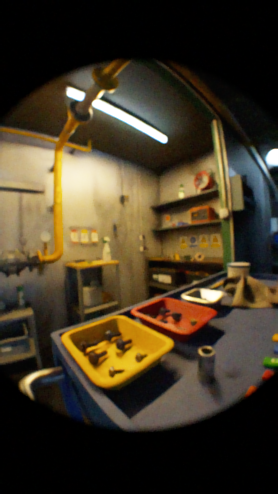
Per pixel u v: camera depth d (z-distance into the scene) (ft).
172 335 0.898
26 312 4.199
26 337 4.050
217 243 7.089
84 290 5.643
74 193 6.202
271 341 0.762
